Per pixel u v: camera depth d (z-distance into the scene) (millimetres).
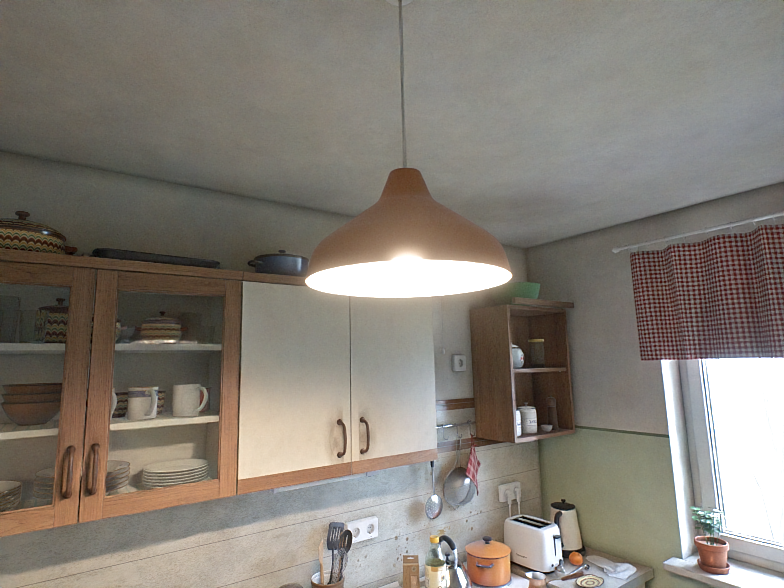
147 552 1529
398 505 2100
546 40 1009
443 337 2399
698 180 1828
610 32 989
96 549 1453
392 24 951
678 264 2038
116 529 1489
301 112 1273
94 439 1238
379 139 1436
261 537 1741
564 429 2509
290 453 1537
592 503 2412
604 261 2451
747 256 1883
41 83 1119
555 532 2161
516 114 1309
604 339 2421
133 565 1502
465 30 973
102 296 1293
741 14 945
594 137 1454
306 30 963
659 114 1326
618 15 940
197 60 1048
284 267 1691
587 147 1522
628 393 2301
